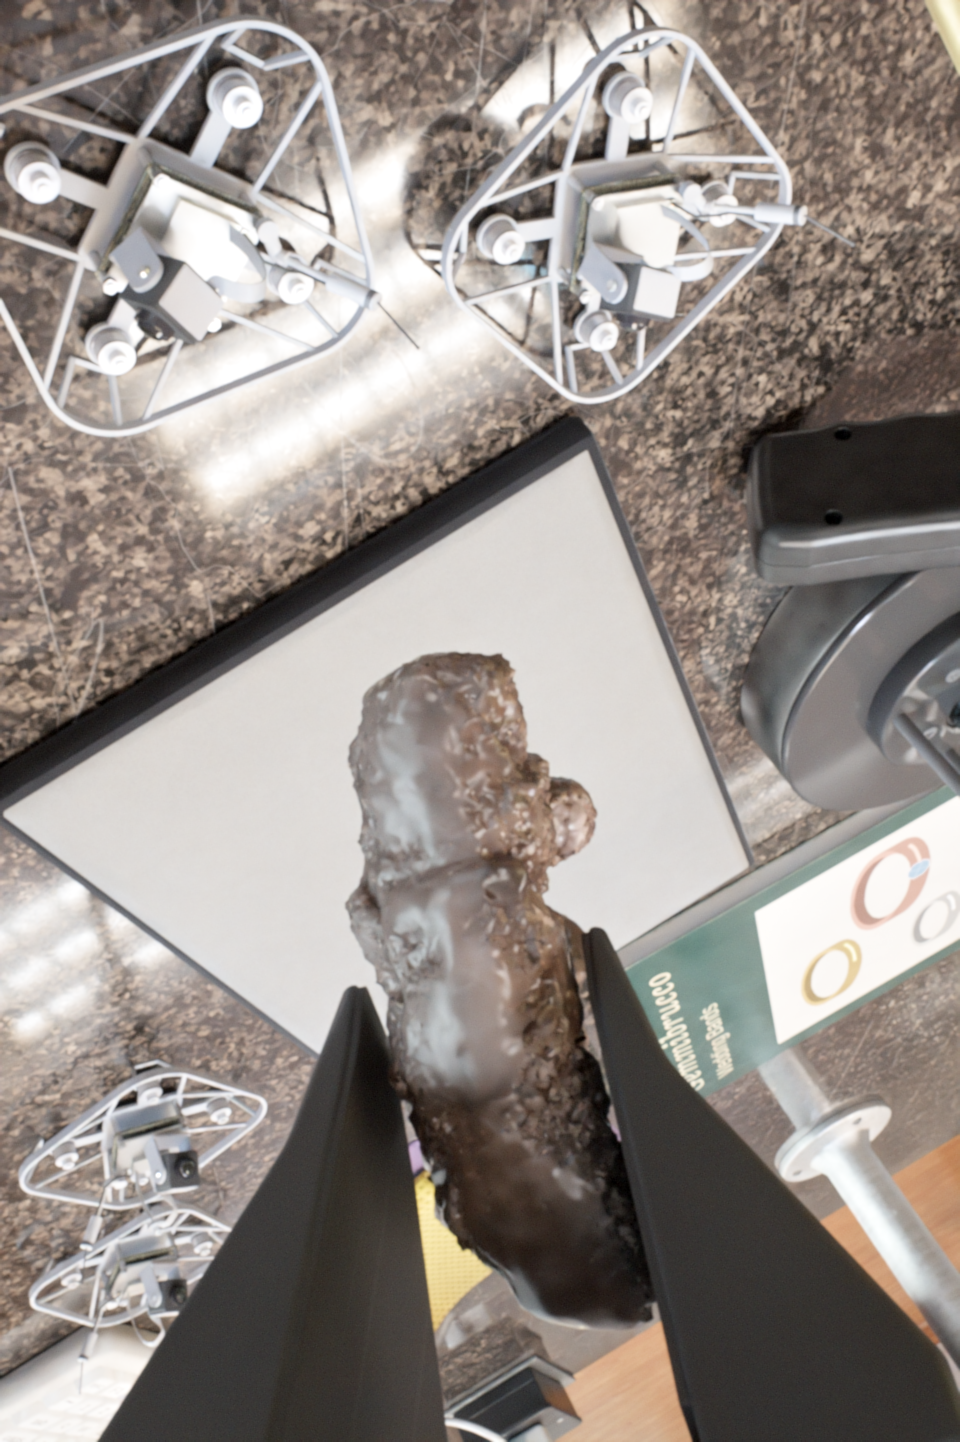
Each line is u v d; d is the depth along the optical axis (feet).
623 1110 0.480
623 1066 0.498
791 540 1.401
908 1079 3.364
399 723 0.521
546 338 1.269
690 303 1.318
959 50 0.816
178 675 1.321
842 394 1.507
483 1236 0.529
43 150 0.941
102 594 1.246
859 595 1.644
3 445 1.099
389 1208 0.544
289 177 1.050
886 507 1.393
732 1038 2.559
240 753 1.397
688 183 1.136
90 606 1.249
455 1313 3.068
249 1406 0.413
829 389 1.492
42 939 1.543
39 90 0.886
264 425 1.197
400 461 1.294
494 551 1.358
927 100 1.275
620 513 1.418
